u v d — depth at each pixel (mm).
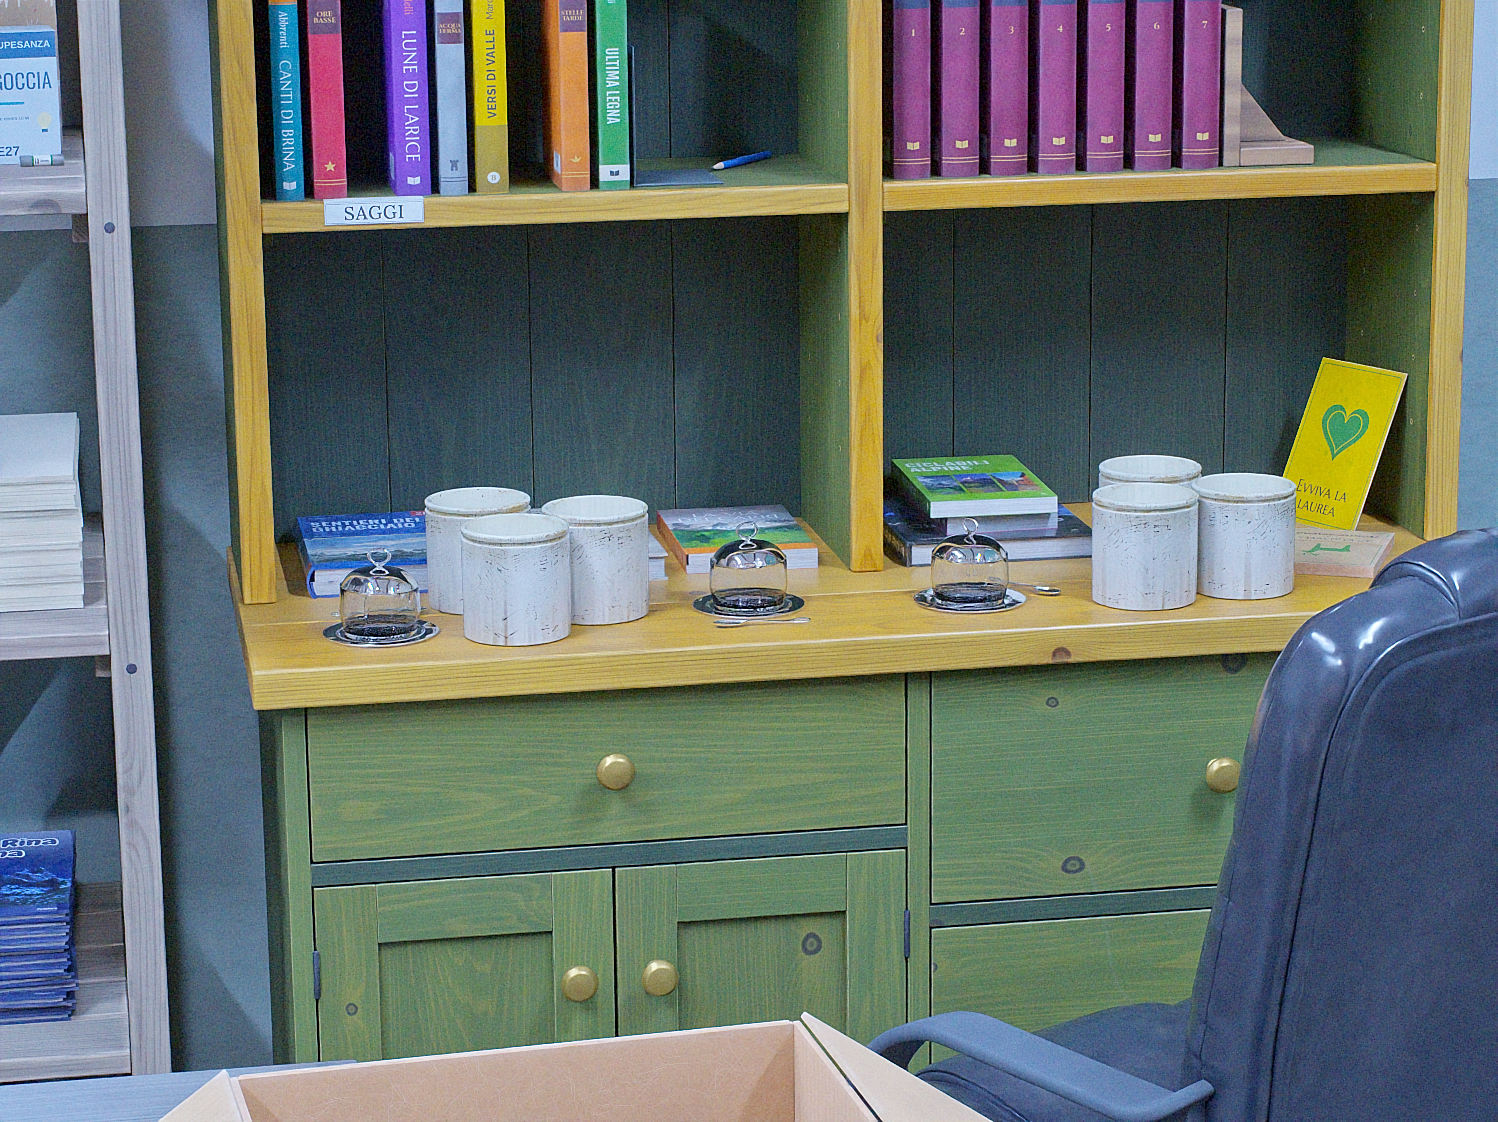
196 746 3698
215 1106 1710
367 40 3563
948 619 3327
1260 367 3800
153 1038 3235
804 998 3371
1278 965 2570
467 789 3261
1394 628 2515
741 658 3253
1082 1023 3186
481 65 3367
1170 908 3408
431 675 3206
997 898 3375
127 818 3187
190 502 3642
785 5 3628
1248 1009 2590
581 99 3389
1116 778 3370
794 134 3659
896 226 3698
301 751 3226
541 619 3248
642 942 3323
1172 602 3350
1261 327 3791
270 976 3738
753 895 3332
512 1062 1773
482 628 3253
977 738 3337
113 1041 3263
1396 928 2626
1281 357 3802
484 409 3664
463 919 3288
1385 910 2609
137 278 3584
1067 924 3393
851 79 3400
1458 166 3524
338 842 3251
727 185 3431
